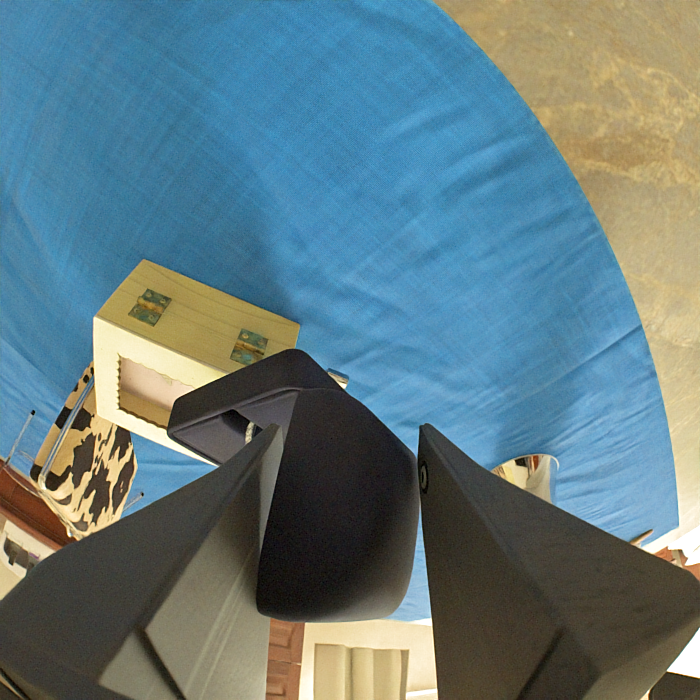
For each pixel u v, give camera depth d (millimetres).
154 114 111
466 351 182
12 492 435
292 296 165
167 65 98
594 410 209
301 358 99
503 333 173
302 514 70
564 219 134
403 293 162
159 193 134
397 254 150
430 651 1522
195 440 111
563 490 277
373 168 128
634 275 147
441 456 74
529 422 216
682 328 164
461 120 113
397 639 1450
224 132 119
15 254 148
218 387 105
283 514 71
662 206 122
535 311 164
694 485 310
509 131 114
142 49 92
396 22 91
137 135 116
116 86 101
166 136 118
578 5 73
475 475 64
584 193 126
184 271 158
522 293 158
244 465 68
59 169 121
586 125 107
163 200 136
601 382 192
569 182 123
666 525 394
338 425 80
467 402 205
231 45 96
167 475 282
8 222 134
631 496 300
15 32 63
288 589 61
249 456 72
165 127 115
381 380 196
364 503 73
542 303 161
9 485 437
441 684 56
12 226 136
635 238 135
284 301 167
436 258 151
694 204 116
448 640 57
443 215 138
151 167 126
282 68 103
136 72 98
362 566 67
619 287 151
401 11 88
